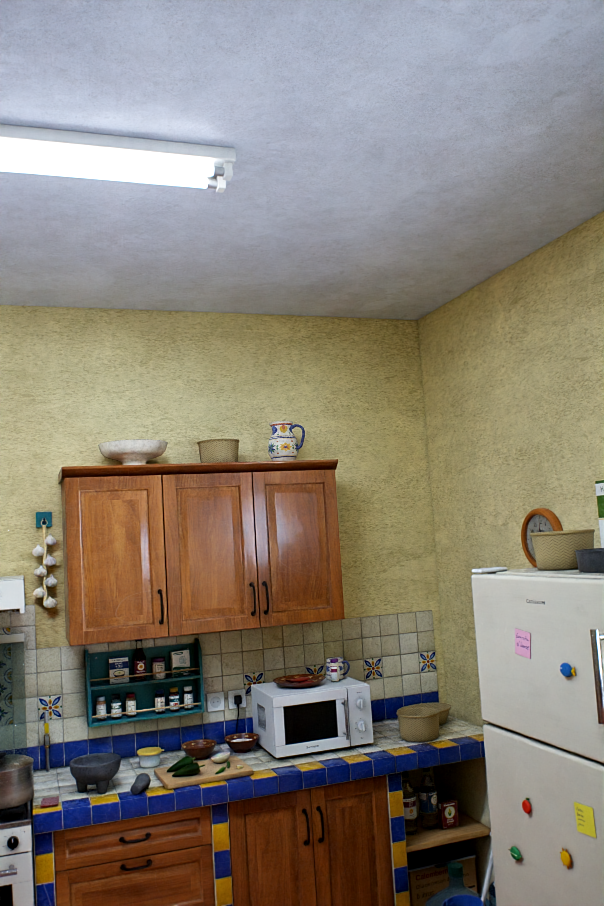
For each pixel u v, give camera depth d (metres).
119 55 1.841
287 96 2.063
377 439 4.199
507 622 2.399
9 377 3.618
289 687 3.576
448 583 4.110
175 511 3.465
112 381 3.772
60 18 1.696
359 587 4.063
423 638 4.137
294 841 3.214
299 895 3.193
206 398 3.916
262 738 3.571
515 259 3.455
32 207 2.632
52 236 2.889
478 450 3.815
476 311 3.804
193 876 3.062
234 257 3.226
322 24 1.775
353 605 4.040
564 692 2.149
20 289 3.448
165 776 3.178
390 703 4.033
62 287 3.459
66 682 3.531
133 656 3.635
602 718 1.924
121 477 3.406
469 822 3.640
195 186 2.385
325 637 3.961
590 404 3.056
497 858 2.469
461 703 4.009
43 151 2.149
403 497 4.208
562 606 2.151
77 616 3.276
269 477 3.627
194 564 3.466
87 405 3.720
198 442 3.703
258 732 3.631
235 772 3.179
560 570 2.434
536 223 3.050
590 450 3.061
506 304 3.569
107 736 3.564
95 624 3.302
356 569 4.069
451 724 3.830
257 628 3.851
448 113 2.195
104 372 3.765
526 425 3.448
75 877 2.918
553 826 2.201
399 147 2.377
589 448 3.067
